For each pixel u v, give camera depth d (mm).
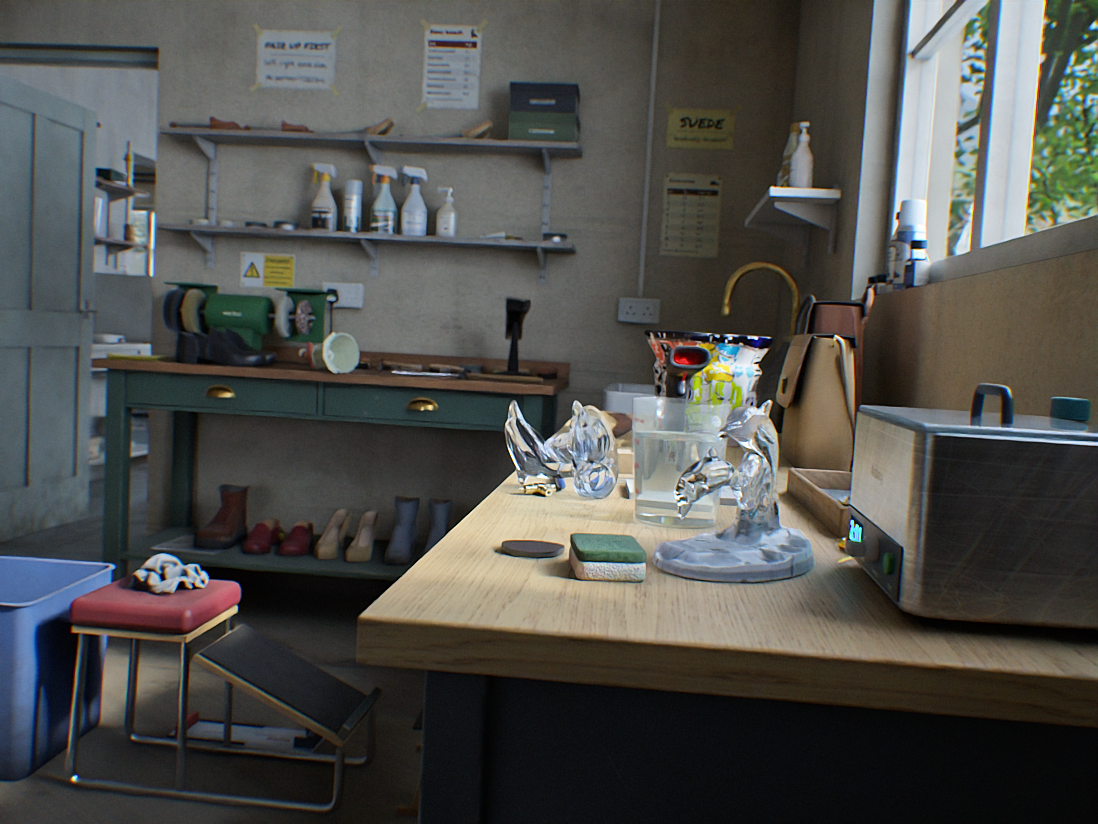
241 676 2226
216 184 3933
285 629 3530
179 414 3911
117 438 3426
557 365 3837
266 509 4008
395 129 3861
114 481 3437
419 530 3955
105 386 6498
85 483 5181
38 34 3969
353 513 3975
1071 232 1298
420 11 3822
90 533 4884
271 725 2685
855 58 2524
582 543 766
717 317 3793
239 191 3934
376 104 3861
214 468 4017
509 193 3836
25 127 4569
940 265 1891
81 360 5079
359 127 3873
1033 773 638
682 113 3754
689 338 1735
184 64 3922
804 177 2589
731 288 2887
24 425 4696
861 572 824
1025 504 643
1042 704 587
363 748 2571
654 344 1809
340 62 3864
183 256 3972
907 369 1819
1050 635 664
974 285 1465
